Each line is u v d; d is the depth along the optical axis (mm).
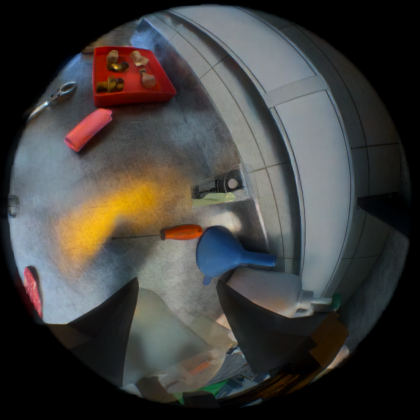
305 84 59
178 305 164
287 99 88
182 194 204
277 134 149
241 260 188
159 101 165
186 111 207
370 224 78
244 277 248
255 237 272
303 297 134
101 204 110
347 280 132
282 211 212
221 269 201
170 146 192
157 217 167
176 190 196
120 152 129
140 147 152
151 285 142
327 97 51
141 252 142
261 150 182
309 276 189
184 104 198
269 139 162
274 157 173
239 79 122
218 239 213
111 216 119
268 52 50
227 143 199
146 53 100
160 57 127
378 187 52
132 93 104
